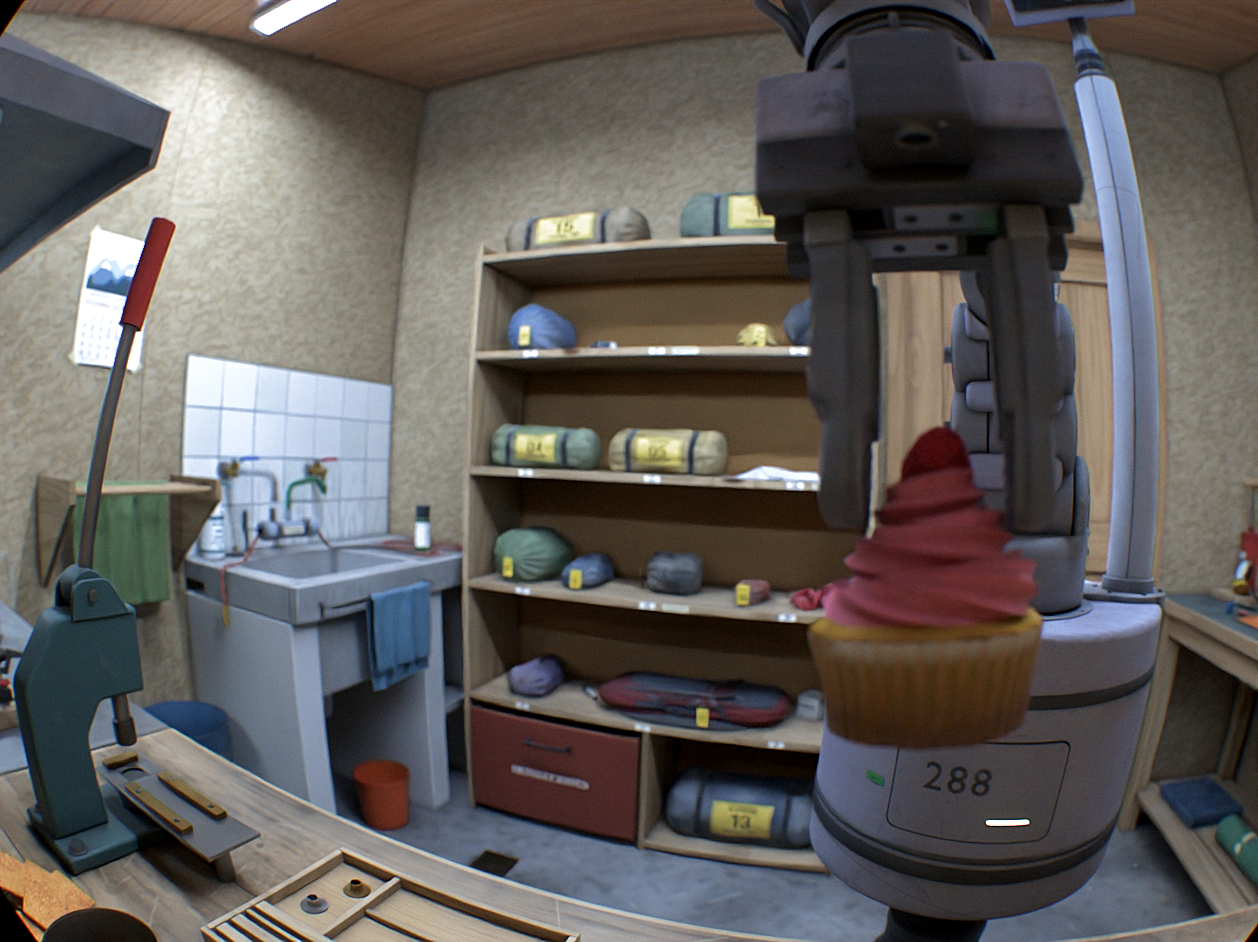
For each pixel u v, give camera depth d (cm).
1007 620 14.0
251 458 189.3
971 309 51.5
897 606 14.5
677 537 229.3
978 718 13.5
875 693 14.5
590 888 171.9
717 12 201.6
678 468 201.1
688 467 199.5
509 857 185.6
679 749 228.2
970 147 14.6
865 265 17.2
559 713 204.8
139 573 146.2
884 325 208.6
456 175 261.0
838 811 54.3
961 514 15.0
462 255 258.8
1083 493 48.5
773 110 18.2
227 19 144.0
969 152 14.8
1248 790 140.7
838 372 16.7
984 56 17.4
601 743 198.8
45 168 57.0
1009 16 171.5
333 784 216.0
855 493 16.0
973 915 42.7
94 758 49.8
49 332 120.0
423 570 204.6
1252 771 141.9
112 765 42.9
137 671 44.3
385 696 215.9
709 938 41.0
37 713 33.3
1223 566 166.4
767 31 219.7
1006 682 13.5
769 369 214.7
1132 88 173.7
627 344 235.4
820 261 17.6
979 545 14.6
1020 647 13.6
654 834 200.5
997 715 13.6
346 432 242.3
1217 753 161.9
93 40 109.6
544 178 247.7
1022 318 15.0
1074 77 181.9
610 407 237.2
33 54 39.4
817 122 17.5
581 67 243.7
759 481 186.1
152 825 40.5
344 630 174.0
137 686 44.1
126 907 30.3
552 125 247.2
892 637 14.2
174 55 139.8
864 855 49.9
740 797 193.8
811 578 214.9
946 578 14.1
